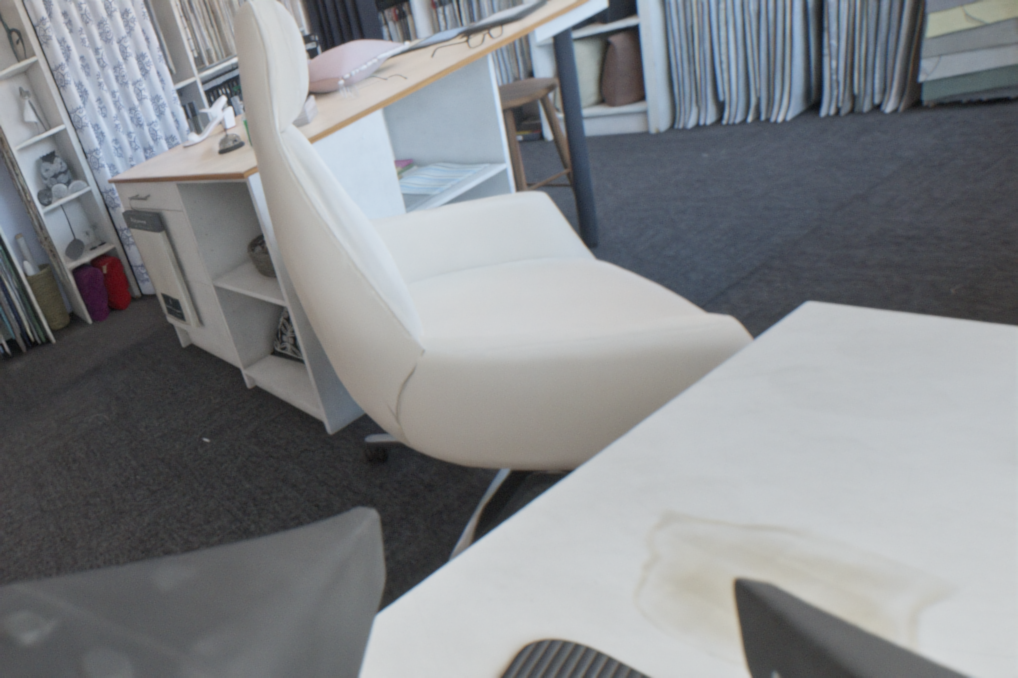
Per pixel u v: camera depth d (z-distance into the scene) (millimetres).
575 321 939
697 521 312
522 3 2673
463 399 807
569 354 722
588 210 1800
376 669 311
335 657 62
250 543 75
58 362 2830
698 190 1892
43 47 2776
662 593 289
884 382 338
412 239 1281
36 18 2710
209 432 1801
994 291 1147
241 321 1868
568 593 306
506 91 1899
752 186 1790
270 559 69
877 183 1569
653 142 2331
